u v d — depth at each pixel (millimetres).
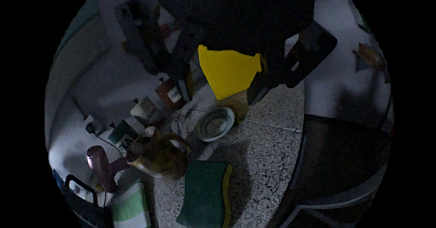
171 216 108
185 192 117
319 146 696
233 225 81
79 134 178
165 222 100
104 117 291
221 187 108
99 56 207
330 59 428
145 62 55
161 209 121
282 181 100
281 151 131
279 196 88
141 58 51
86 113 211
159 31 51
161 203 131
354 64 262
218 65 253
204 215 85
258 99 101
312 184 515
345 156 445
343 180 335
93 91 229
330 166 506
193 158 192
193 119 303
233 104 274
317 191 447
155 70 63
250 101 109
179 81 78
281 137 147
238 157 157
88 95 210
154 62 56
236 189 119
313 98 768
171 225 95
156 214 114
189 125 288
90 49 123
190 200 105
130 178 212
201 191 111
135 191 145
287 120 164
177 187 152
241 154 159
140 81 407
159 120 378
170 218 105
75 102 146
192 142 229
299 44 51
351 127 527
